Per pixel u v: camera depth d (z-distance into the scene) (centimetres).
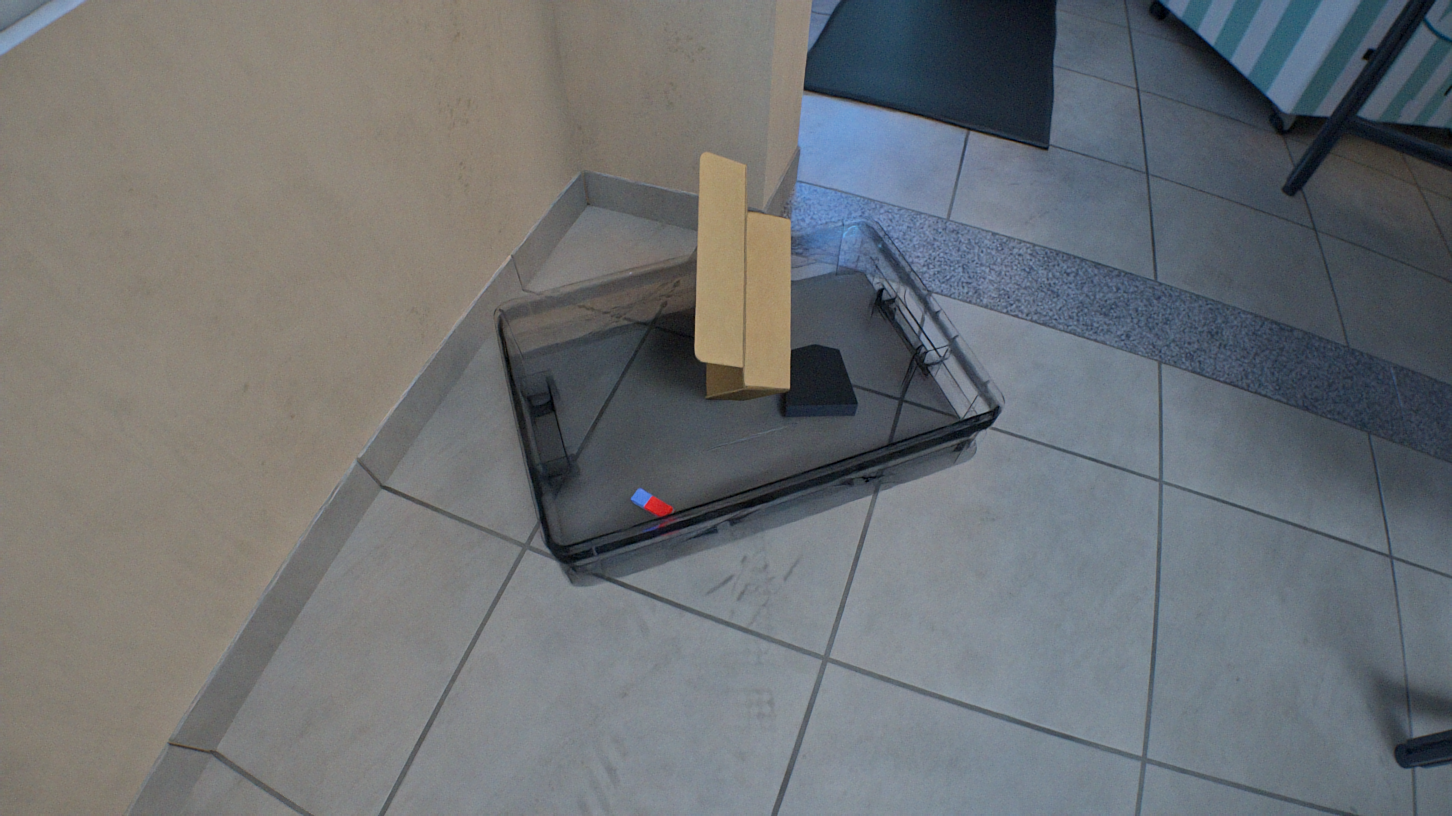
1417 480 88.4
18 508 43.0
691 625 79.2
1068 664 75.6
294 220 62.5
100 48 39.2
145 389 52.0
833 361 96.1
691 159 105.5
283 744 70.1
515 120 92.7
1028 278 111.5
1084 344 103.3
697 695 74.6
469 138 84.5
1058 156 132.2
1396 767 65.5
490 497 88.6
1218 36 148.9
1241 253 116.9
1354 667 73.0
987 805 67.2
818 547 84.7
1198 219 122.2
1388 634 75.1
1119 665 75.2
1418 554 81.4
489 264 99.0
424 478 90.2
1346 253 118.4
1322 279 113.6
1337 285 112.9
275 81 54.6
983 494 88.6
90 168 41.7
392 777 68.8
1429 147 106.7
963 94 143.7
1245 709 71.3
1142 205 123.9
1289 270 114.7
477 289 98.1
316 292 68.5
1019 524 86.1
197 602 63.4
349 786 68.0
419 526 86.1
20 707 45.6
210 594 64.9
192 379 56.5
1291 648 75.1
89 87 39.5
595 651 77.4
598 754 70.9
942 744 71.1
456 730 71.9
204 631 65.1
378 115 68.3
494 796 68.1
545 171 105.1
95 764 53.8
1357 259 117.5
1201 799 65.9
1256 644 75.7
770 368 83.4
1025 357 101.8
